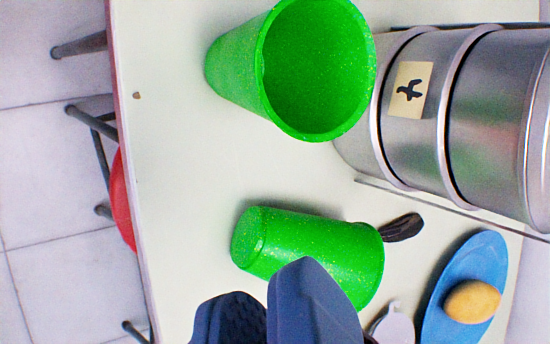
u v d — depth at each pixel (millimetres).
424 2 413
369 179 421
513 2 508
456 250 543
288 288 103
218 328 108
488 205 274
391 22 393
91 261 1032
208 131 318
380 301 476
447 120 369
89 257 1027
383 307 481
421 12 413
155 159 300
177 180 313
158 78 288
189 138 311
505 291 669
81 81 929
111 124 990
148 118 291
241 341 112
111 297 1080
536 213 235
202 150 319
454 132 263
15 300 941
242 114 330
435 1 422
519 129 222
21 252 930
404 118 295
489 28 279
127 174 299
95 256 1035
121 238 1064
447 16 437
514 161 230
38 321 982
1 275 912
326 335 93
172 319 335
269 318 100
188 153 313
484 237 547
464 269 559
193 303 343
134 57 276
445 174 282
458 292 524
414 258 493
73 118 938
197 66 302
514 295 723
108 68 956
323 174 387
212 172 327
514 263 663
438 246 516
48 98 896
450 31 299
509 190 242
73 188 972
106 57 947
